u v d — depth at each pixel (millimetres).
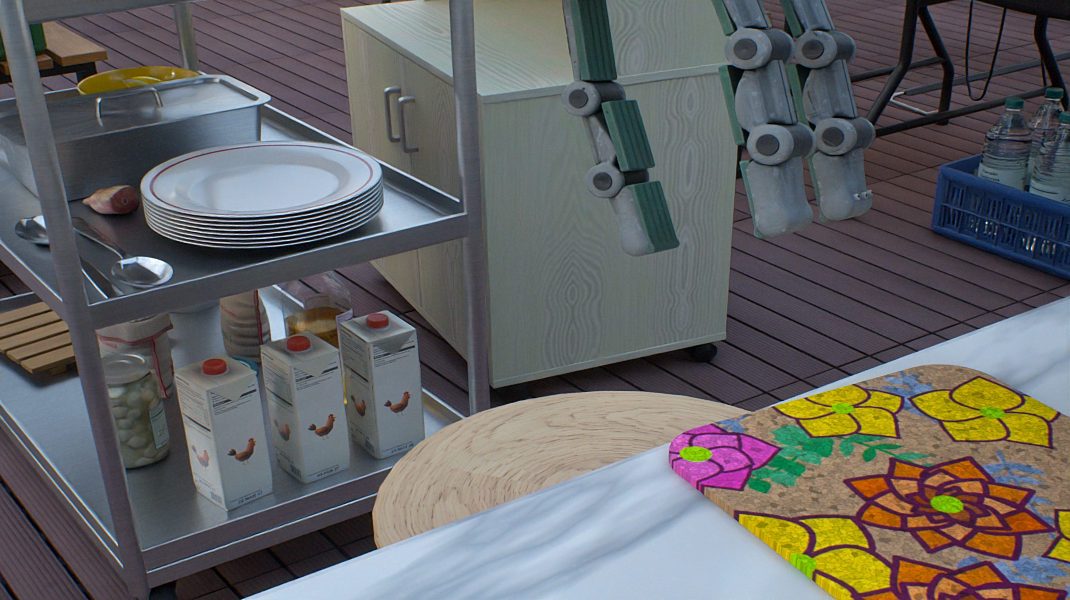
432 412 1903
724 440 517
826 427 525
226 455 1652
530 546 464
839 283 2632
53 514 1956
